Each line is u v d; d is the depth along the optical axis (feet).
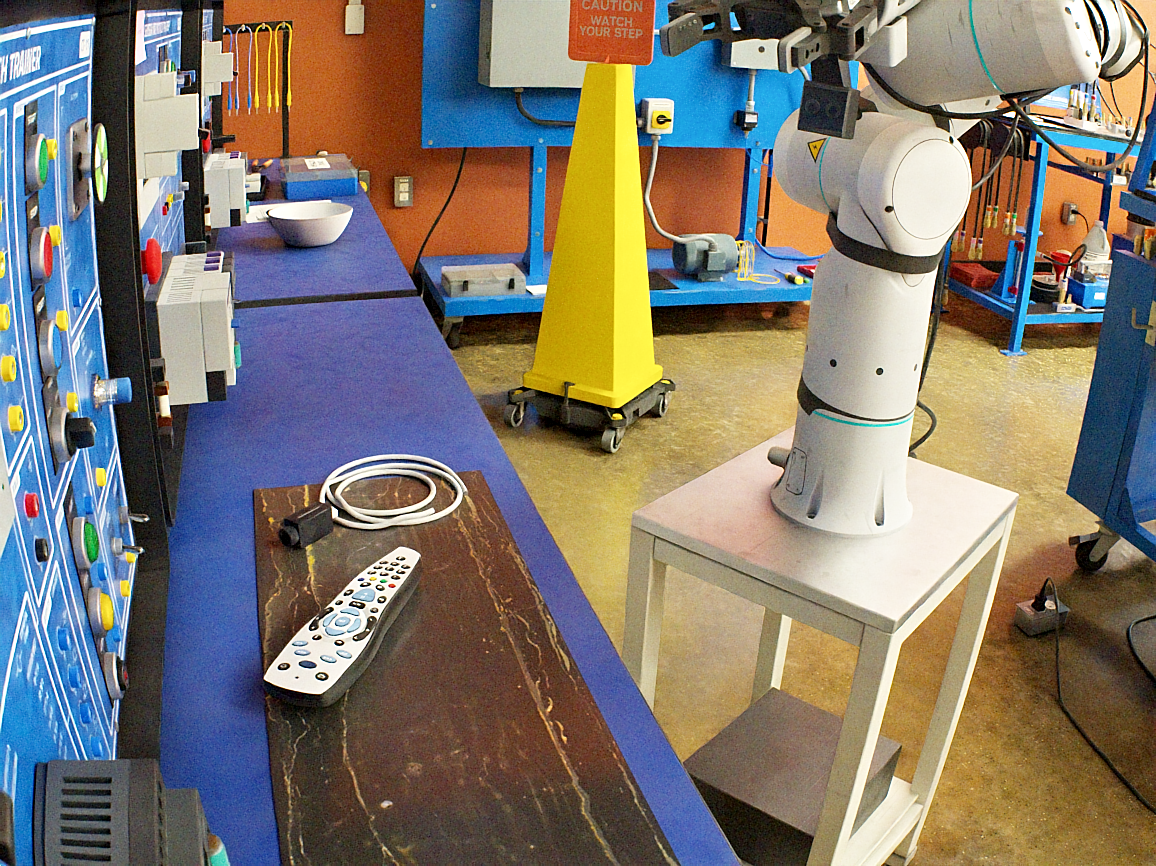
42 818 1.070
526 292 11.984
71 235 1.864
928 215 3.077
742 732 4.334
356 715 2.195
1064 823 5.033
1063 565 7.806
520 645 2.486
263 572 2.716
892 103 2.848
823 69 2.541
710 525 3.525
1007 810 5.196
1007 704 6.133
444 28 11.150
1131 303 7.102
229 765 1.999
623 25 8.727
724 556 3.373
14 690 1.159
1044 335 13.787
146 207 2.982
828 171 3.217
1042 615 6.833
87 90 1.969
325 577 2.717
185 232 4.626
